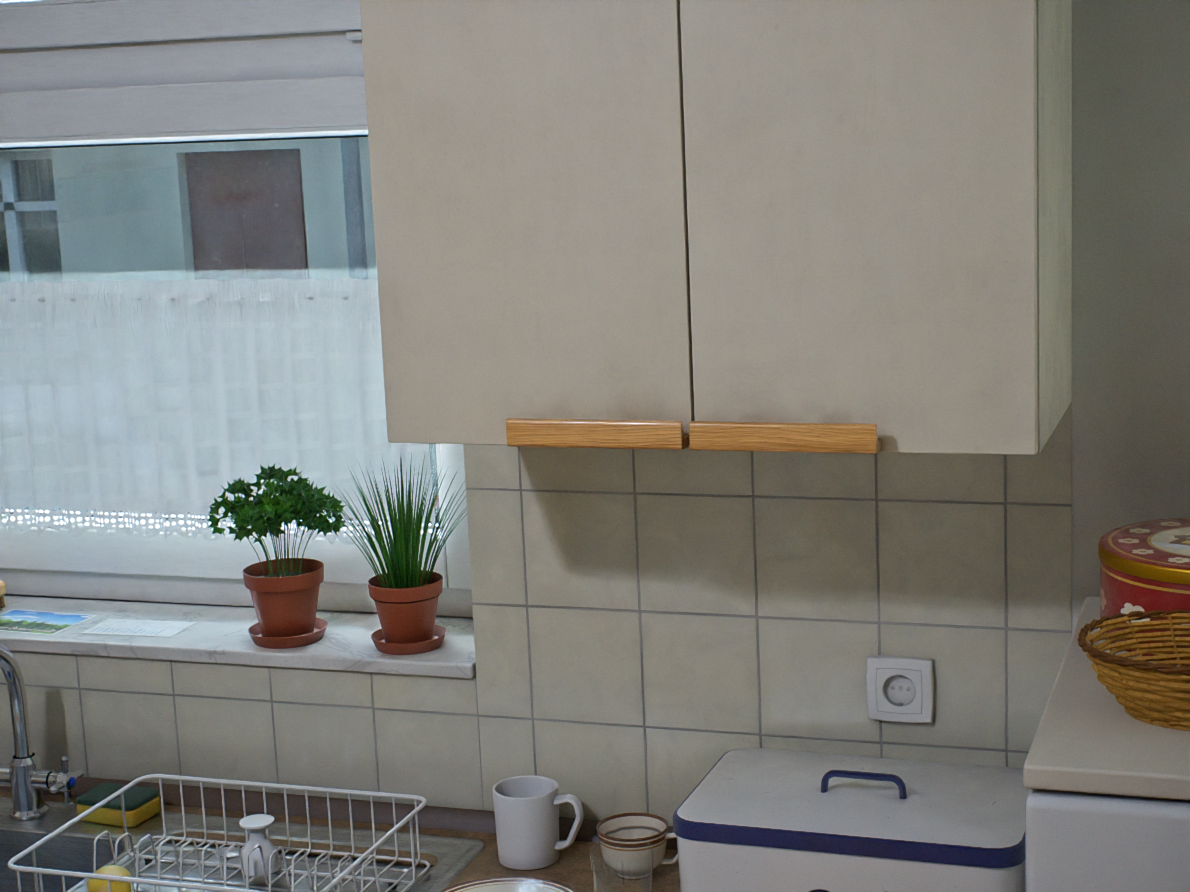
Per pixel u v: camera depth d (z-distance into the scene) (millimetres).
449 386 2142
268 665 2659
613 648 2499
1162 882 1686
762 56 1965
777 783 2276
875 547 2364
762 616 2426
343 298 2703
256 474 2662
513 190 2076
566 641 2518
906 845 2090
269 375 2753
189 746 2733
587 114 2034
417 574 2617
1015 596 2320
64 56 2821
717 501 2417
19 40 2817
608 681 2510
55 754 2809
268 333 2744
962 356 1957
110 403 2855
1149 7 2151
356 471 2756
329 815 2499
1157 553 2008
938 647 2362
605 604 2491
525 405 2118
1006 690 2345
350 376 2730
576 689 2526
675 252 2032
